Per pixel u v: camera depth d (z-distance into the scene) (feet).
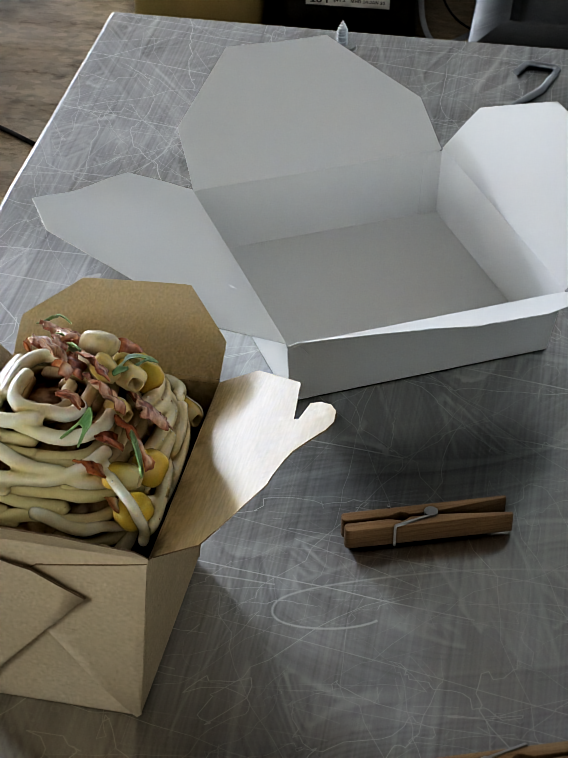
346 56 3.187
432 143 3.140
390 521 2.460
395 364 2.759
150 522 2.064
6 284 2.991
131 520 2.019
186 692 2.249
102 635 2.121
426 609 2.373
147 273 2.648
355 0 10.001
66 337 2.144
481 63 3.667
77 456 2.050
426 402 2.739
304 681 2.266
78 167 3.308
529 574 2.430
